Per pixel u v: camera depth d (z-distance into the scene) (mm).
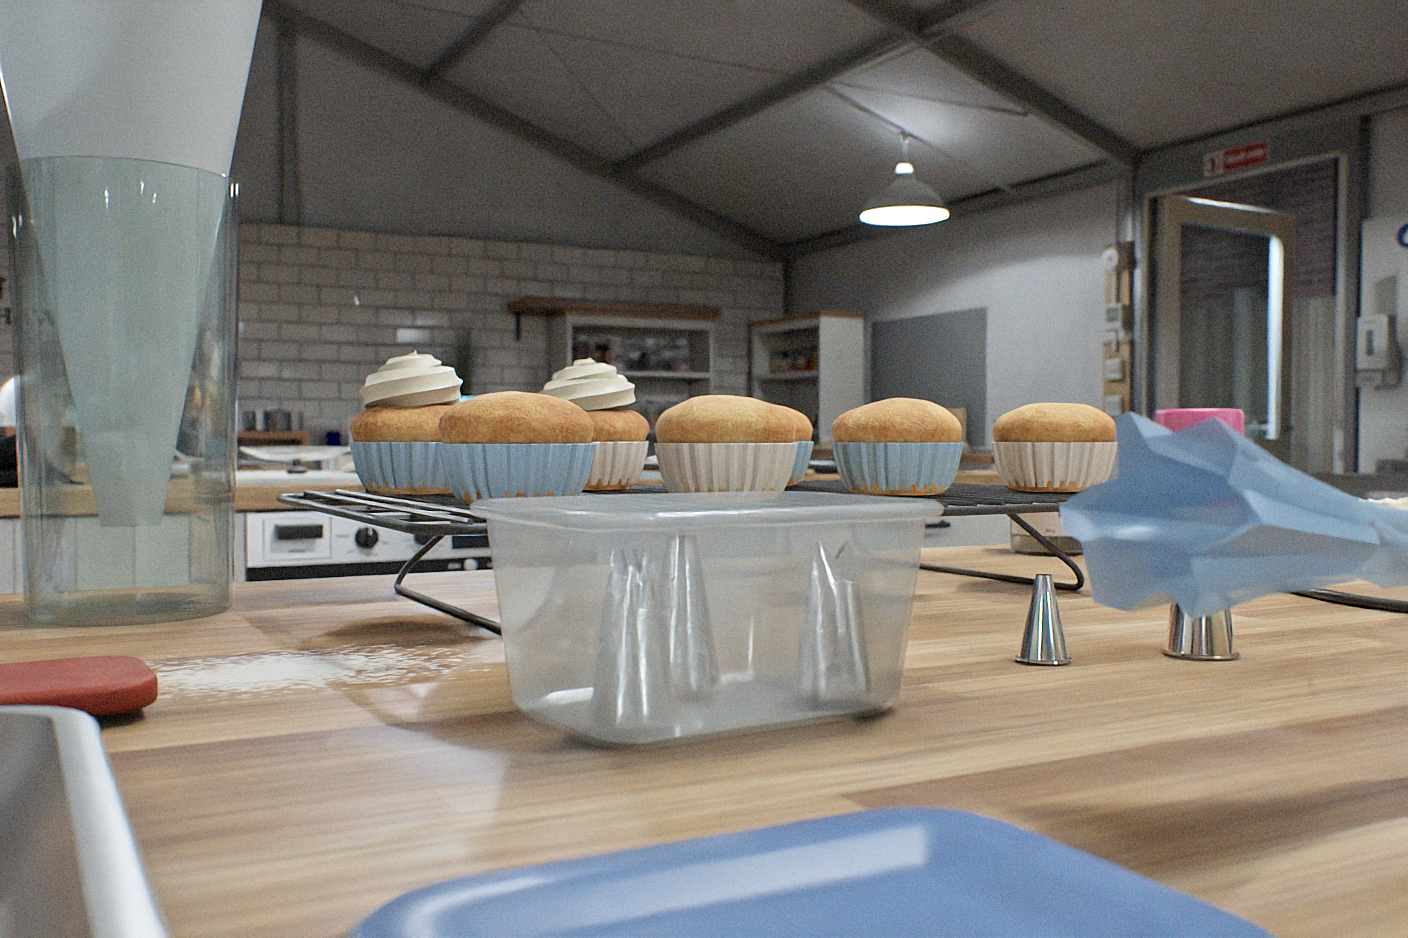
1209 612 250
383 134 6909
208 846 239
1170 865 229
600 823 253
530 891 201
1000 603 587
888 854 228
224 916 204
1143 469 274
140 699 340
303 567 2017
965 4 4581
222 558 1961
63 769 219
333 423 6651
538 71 6468
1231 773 291
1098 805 266
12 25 6074
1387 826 252
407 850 237
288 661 431
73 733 245
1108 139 5303
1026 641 432
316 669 417
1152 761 302
